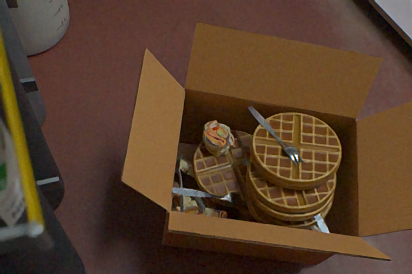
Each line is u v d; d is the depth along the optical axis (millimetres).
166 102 798
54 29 1054
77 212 974
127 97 1089
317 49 805
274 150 837
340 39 1263
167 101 802
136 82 1108
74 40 1119
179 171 965
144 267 958
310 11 1280
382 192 812
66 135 1030
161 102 784
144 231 985
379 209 806
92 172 1011
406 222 761
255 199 845
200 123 973
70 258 734
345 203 901
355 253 686
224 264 990
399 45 1292
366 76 840
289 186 824
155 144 756
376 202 815
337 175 966
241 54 812
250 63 824
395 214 781
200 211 937
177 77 1132
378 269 1046
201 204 956
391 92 1229
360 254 685
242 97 871
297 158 818
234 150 958
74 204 979
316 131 866
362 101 875
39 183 720
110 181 1011
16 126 345
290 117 883
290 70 833
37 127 723
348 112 892
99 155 1027
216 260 990
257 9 1250
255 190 834
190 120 965
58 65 1088
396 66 1264
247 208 955
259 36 790
